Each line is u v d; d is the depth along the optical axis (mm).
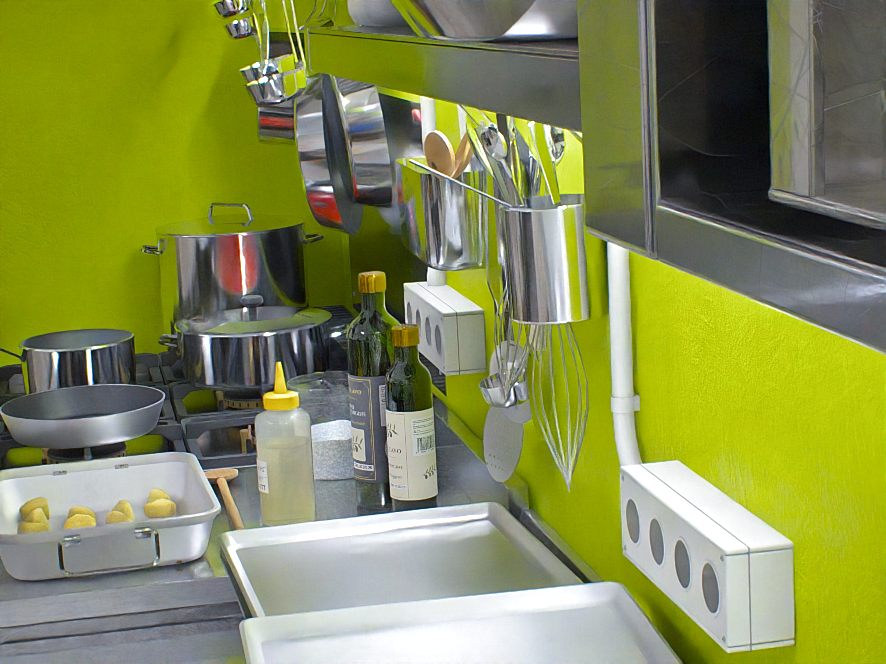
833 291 308
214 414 2969
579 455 2021
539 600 1765
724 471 1570
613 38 412
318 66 1574
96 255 3510
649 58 393
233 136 3524
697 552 1485
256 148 3537
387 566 2009
